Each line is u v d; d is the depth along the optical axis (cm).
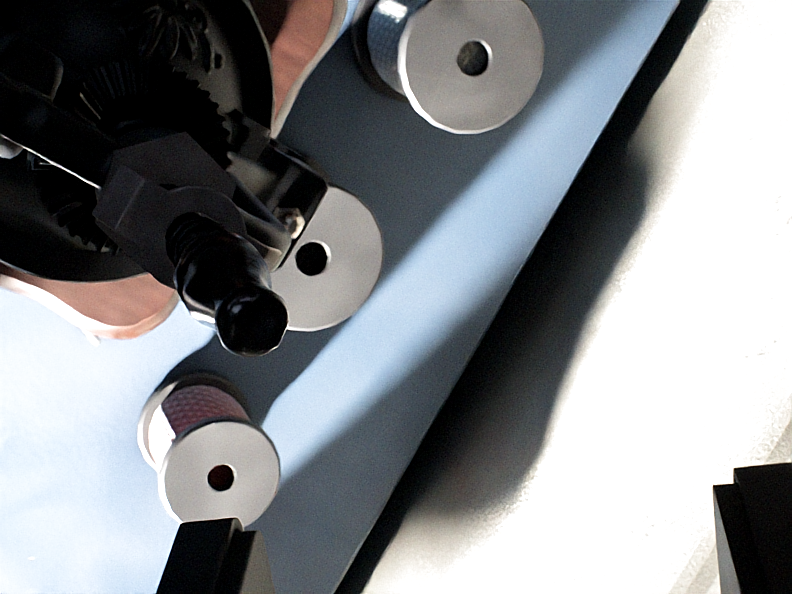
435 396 62.8
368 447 62.6
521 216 61.7
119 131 33.0
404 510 66.5
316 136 58.1
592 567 54.0
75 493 59.2
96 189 30.7
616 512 54.2
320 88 57.7
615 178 63.8
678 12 65.4
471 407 65.6
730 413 51.3
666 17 61.2
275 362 60.2
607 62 61.0
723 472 50.4
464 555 61.1
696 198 58.4
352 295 53.9
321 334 60.5
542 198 61.8
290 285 53.0
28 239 39.2
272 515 62.1
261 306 23.2
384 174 59.4
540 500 58.4
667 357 55.6
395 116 58.9
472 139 60.1
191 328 58.8
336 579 63.8
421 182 60.0
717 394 52.3
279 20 45.9
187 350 59.0
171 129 31.2
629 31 60.9
